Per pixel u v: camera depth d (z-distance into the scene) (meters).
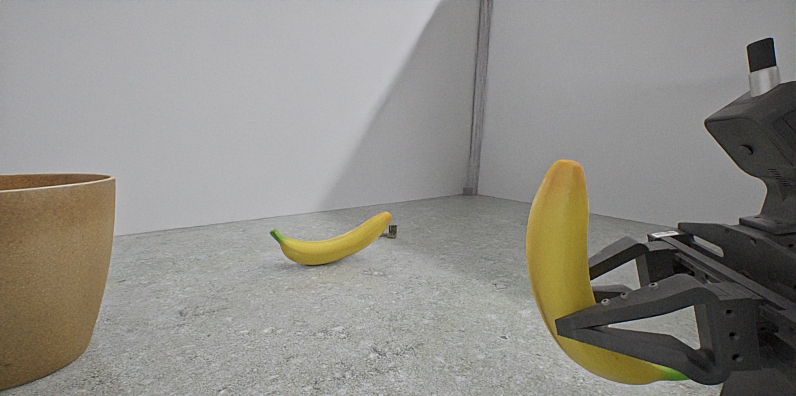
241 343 0.313
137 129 0.627
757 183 0.706
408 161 1.078
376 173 1.004
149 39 0.616
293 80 0.797
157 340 0.314
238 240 0.628
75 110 0.570
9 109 0.523
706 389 0.268
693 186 0.788
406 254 0.574
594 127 0.944
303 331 0.335
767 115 0.160
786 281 0.176
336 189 0.925
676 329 0.357
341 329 0.340
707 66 0.747
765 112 0.161
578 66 0.960
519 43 1.095
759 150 0.175
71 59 0.557
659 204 0.844
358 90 0.915
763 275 0.178
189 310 0.370
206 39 0.672
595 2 0.908
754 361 0.157
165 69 0.638
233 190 0.754
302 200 0.866
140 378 0.264
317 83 0.837
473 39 1.174
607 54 0.899
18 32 0.515
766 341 0.159
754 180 0.709
